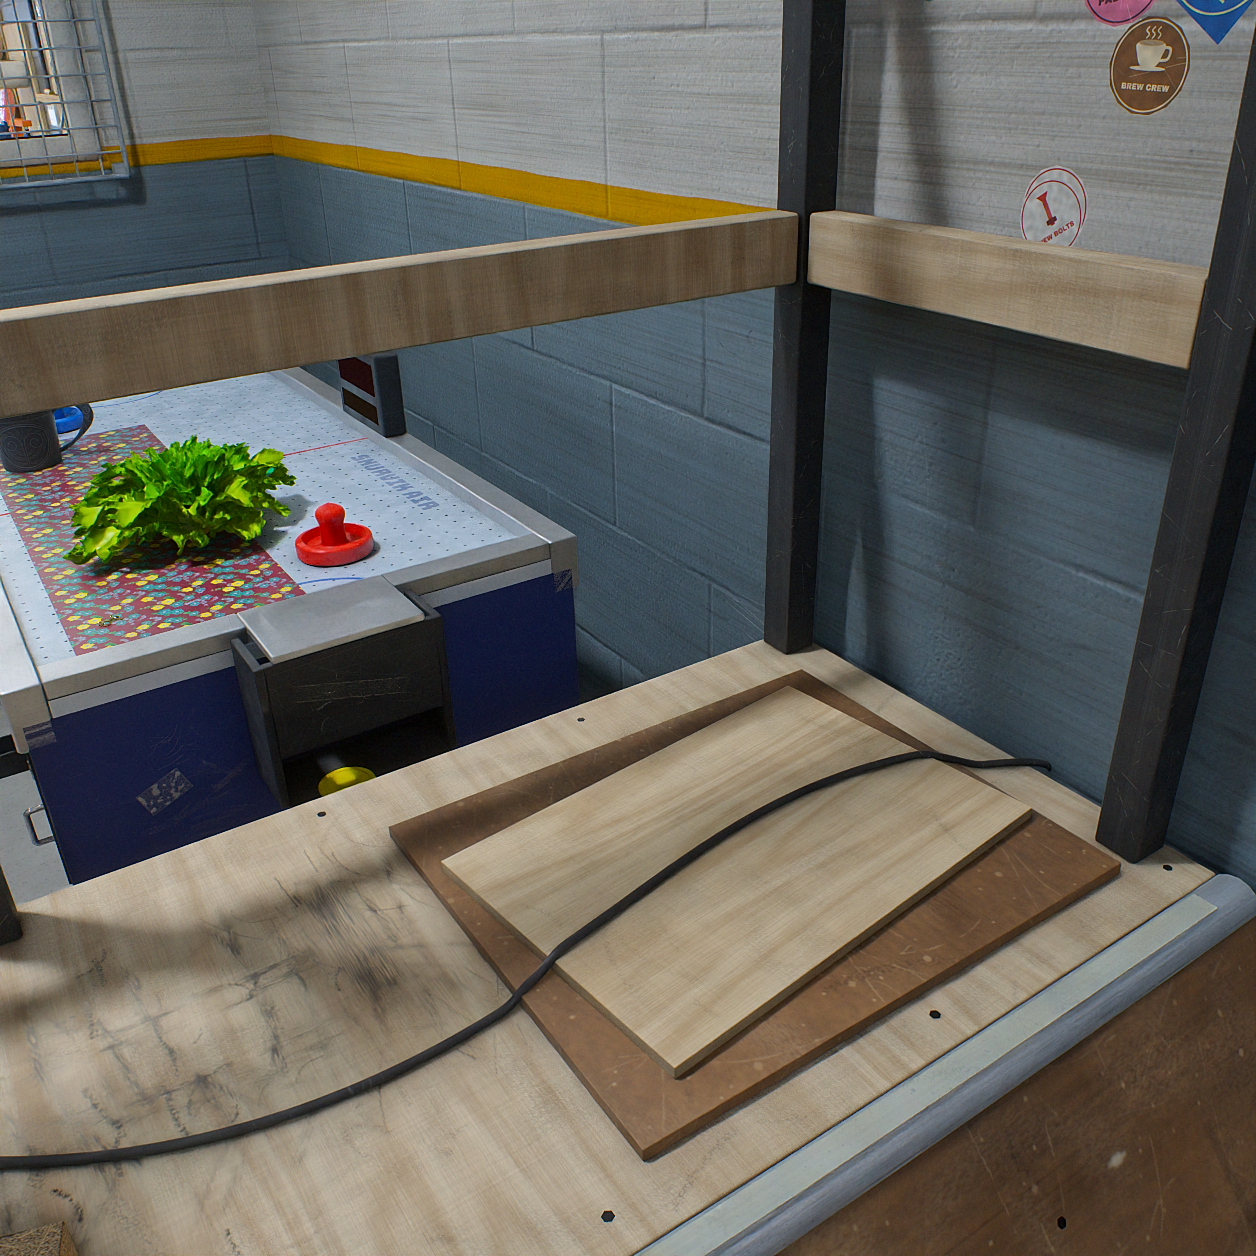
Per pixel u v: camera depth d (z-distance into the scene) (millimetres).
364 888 990
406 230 2083
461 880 962
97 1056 828
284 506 1516
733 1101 775
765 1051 806
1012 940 915
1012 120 968
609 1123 770
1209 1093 879
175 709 1207
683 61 1305
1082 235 943
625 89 1412
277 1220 709
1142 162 881
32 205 2355
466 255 939
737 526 1472
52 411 1748
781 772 1089
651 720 1222
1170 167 864
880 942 900
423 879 997
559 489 1859
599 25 1420
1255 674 922
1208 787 989
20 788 2348
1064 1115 816
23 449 1723
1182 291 814
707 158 1318
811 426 1222
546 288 989
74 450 1834
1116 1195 816
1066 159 935
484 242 1840
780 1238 699
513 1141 758
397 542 1465
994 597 1137
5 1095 798
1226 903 940
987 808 1031
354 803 1101
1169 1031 879
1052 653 1095
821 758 1109
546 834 1013
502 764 1154
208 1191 728
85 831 1202
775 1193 712
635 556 1713
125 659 1158
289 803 1231
